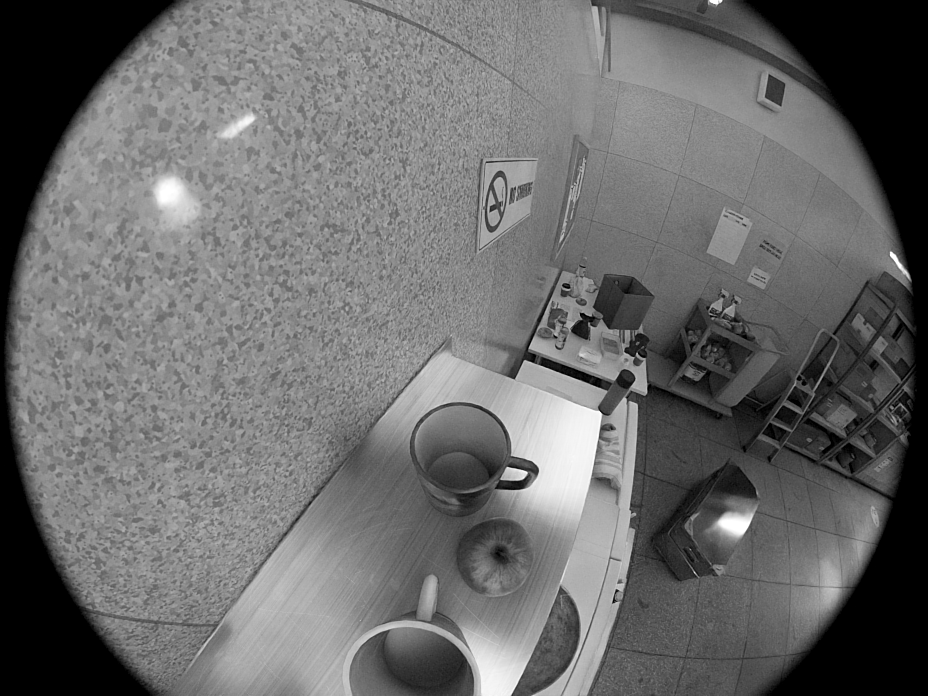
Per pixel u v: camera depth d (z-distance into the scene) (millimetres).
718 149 1085
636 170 1543
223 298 98
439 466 274
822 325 1144
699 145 1155
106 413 52
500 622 168
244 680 89
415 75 133
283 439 161
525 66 259
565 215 1135
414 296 261
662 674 628
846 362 898
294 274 132
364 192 153
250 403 129
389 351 255
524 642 153
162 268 66
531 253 734
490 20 152
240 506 132
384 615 168
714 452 1684
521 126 335
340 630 152
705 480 1433
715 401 1889
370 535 221
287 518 180
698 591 949
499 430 217
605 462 764
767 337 1507
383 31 91
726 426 1865
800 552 821
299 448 178
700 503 1110
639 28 780
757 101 654
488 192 315
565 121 600
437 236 257
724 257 1529
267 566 157
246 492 136
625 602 1017
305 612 157
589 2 395
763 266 1342
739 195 1185
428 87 149
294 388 160
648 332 2324
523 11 181
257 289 114
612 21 829
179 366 84
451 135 204
